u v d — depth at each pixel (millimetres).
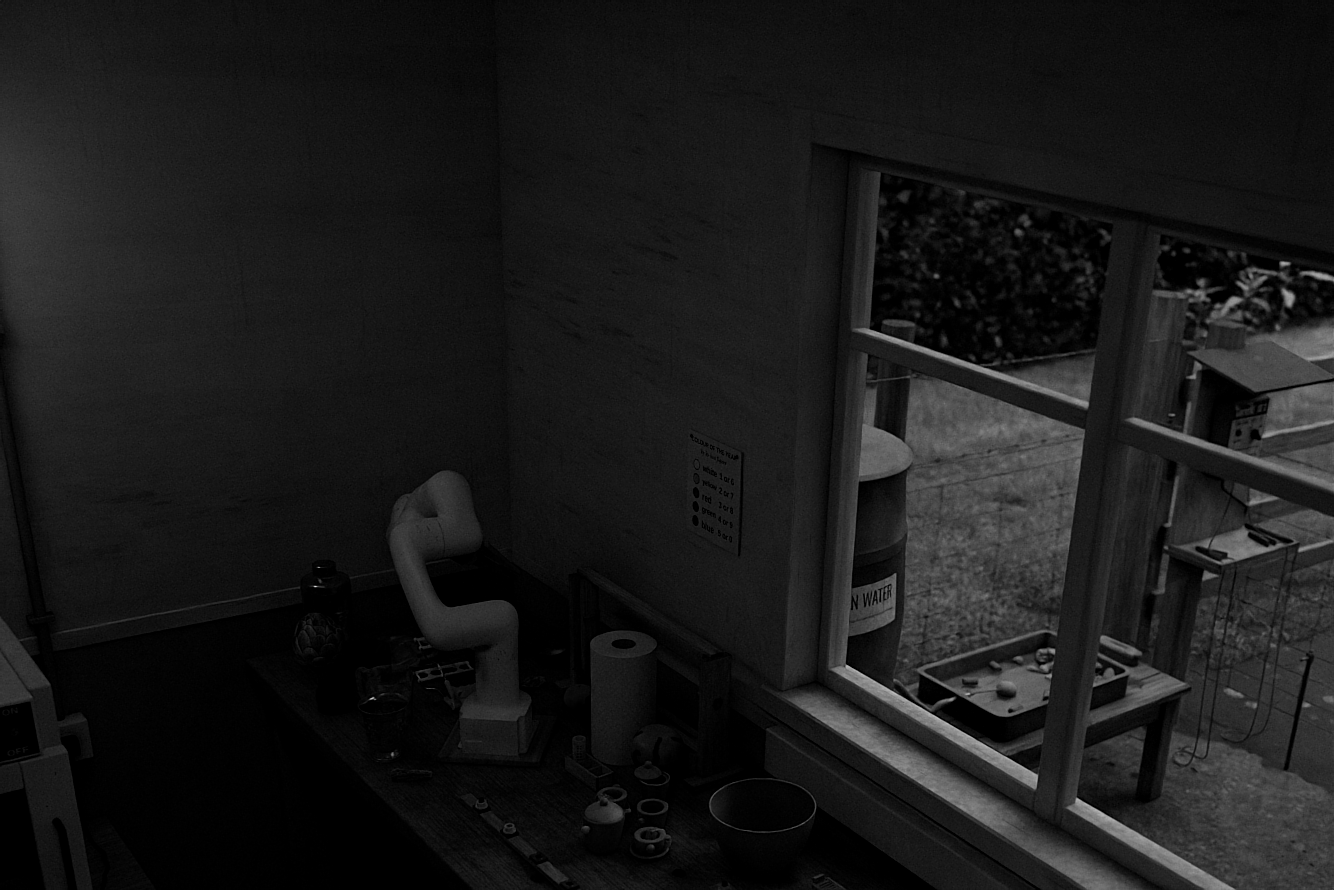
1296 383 4411
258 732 3129
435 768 2705
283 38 2671
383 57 2801
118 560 2807
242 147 2691
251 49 2642
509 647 2707
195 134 2631
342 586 2990
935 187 8802
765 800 2546
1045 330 10157
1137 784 4617
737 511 2647
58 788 2368
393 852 3430
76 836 2417
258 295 2805
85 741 2841
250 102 2673
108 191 2571
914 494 7152
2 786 2308
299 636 2893
